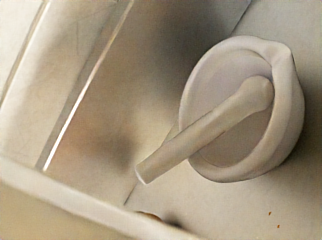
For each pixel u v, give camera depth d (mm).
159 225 71
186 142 302
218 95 339
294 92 270
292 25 332
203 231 360
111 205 69
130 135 400
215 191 359
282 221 303
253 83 301
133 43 346
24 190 67
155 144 419
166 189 406
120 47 343
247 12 372
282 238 300
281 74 267
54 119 384
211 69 328
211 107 339
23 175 66
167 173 410
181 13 348
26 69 345
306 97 310
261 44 284
